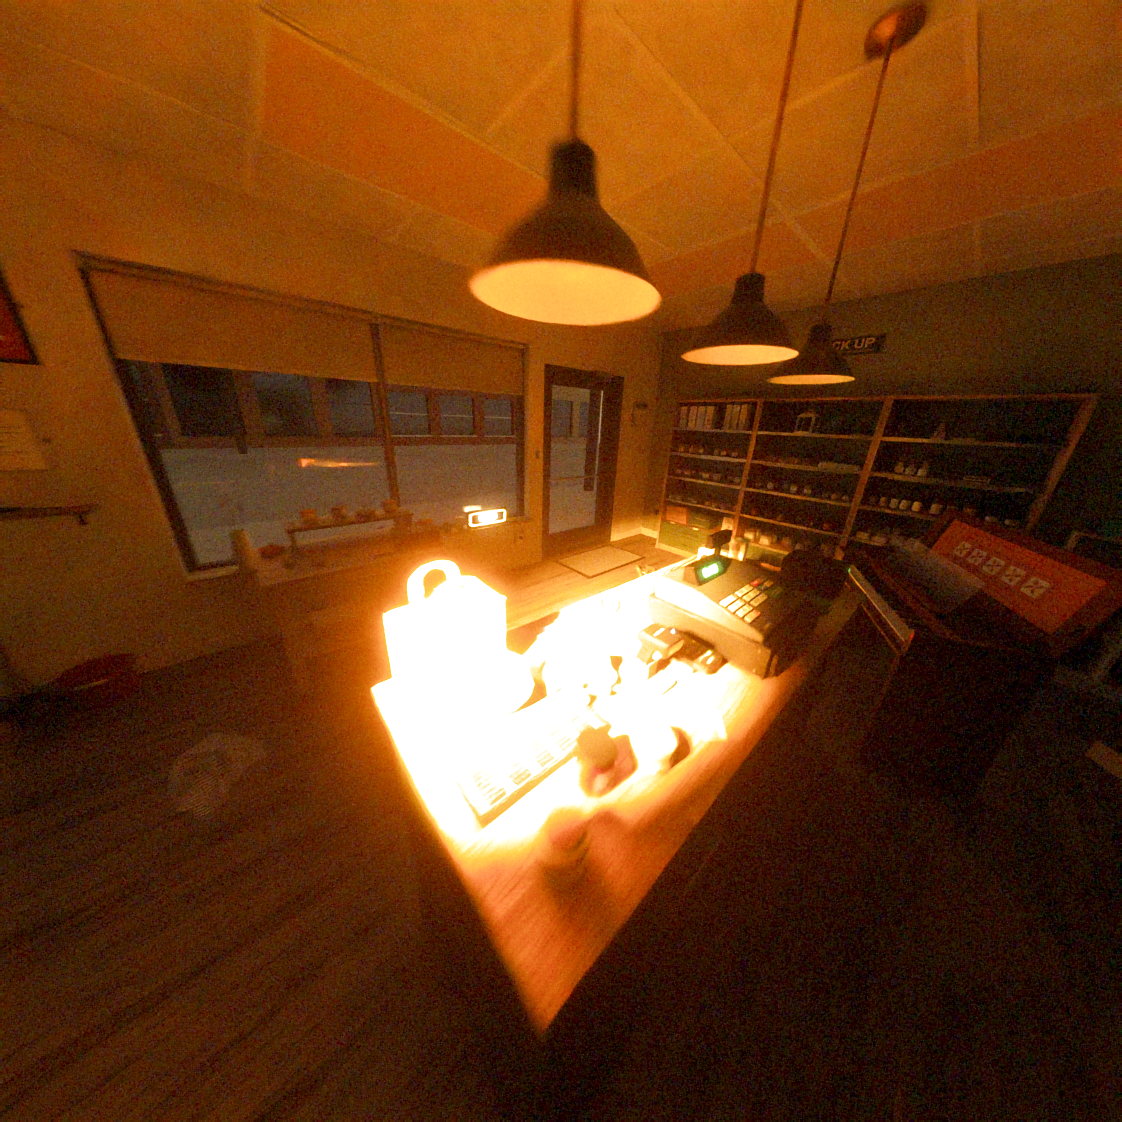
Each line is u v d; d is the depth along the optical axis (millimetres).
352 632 2003
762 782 1339
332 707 1725
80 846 1147
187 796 1296
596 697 793
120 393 1629
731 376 3455
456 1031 831
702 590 985
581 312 592
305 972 909
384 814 1274
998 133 1184
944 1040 846
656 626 828
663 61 994
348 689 1841
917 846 1242
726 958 962
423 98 1140
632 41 942
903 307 2507
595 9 872
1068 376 2069
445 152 1355
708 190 1528
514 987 471
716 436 3668
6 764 1394
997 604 1464
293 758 1465
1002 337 2216
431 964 930
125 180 1464
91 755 1443
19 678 1577
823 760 1552
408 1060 791
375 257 2068
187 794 1304
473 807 561
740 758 664
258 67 1044
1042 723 1804
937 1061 817
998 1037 853
